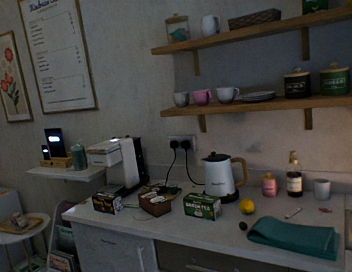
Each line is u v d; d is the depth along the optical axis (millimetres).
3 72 2235
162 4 1421
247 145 1373
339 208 1091
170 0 1394
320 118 1183
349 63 1086
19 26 2021
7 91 2270
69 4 1716
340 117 1145
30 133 2270
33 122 2214
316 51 1132
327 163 1211
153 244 1178
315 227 962
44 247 2592
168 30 1438
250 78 1289
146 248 1197
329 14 920
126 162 1506
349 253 845
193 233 1075
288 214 1090
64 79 1899
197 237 1045
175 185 1443
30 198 2509
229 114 1381
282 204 1185
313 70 1153
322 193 1154
